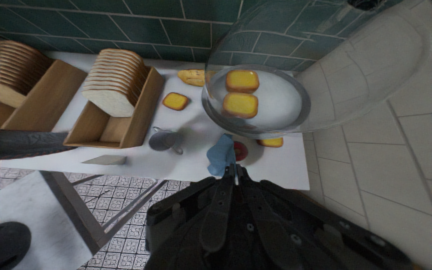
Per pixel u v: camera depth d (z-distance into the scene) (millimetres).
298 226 54
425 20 159
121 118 294
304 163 277
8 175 1008
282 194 64
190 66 369
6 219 239
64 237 232
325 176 264
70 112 303
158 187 511
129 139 232
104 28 274
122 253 857
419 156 150
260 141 261
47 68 274
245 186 75
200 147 282
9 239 212
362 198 198
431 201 138
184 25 251
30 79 253
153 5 216
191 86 343
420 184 146
